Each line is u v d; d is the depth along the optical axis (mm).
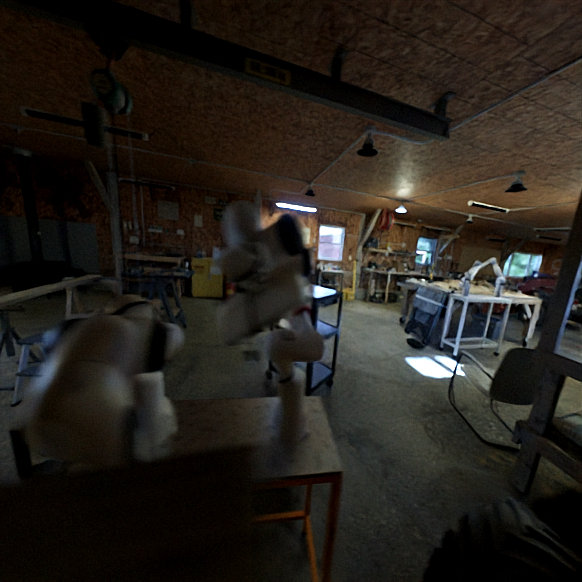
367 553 1196
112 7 1086
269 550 77
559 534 1375
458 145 2294
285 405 825
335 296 2248
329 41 1286
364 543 1236
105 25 1063
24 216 4673
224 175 4359
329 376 2457
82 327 338
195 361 2817
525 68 1326
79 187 5015
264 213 6229
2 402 1905
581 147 2092
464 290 3620
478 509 810
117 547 74
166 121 2440
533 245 9545
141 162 4074
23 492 86
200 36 1197
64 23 1064
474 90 1537
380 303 7127
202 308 4848
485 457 1866
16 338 2234
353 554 1186
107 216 5259
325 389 2535
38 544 73
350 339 4020
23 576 66
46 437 253
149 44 1134
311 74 1381
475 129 1985
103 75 1076
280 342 777
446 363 3484
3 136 3467
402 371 3105
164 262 5779
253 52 1264
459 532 785
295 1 1093
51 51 1592
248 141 2721
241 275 429
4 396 1969
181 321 3666
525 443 1559
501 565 692
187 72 1656
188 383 2393
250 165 3601
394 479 1604
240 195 5968
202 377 2517
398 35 1208
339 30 1215
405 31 1183
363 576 1110
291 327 386
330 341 3844
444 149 2408
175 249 5791
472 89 1530
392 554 1203
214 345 3279
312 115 2036
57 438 255
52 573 67
